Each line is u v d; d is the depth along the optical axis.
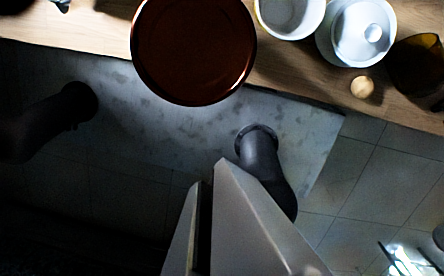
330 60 0.372
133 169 1.553
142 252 1.714
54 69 0.629
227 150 0.700
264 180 0.442
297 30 0.323
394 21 0.293
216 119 0.661
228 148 0.697
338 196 1.529
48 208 1.812
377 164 1.403
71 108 0.568
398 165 1.394
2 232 1.523
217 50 0.135
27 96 0.672
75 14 0.384
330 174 1.459
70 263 1.456
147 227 1.781
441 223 1.579
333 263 1.835
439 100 0.399
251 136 0.627
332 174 1.458
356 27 0.293
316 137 0.661
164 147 0.711
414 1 0.335
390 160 1.383
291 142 0.674
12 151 0.394
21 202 1.819
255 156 0.529
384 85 0.397
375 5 0.286
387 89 0.400
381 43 0.302
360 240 1.701
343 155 1.394
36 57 0.616
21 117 0.429
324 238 1.708
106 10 0.380
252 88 0.624
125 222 1.781
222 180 0.067
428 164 1.374
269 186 0.420
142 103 0.657
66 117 0.548
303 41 0.380
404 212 1.556
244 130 0.658
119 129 0.697
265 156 0.523
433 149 1.326
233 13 0.124
